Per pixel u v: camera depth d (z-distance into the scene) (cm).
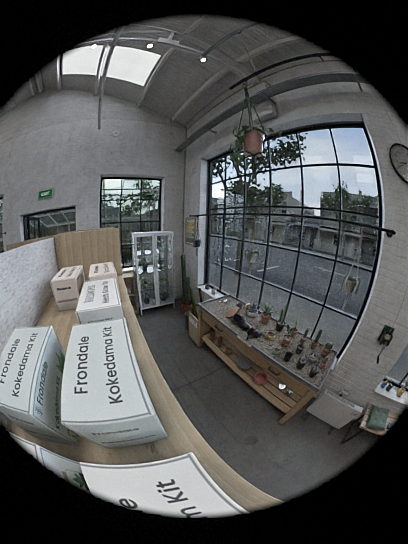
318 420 74.5
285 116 103.6
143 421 9.8
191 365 195.3
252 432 89.3
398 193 33.9
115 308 30.5
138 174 272.7
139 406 10.8
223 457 63.3
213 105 192.2
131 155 251.4
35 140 111.7
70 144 171.1
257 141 54.3
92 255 74.5
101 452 7.1
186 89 165.3
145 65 90.9
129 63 76.3
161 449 11.0
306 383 78.1
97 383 12.2
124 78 117.9
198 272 328.0
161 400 20.8
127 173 260.2
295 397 107.4
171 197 325.3
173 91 173.2
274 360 108.8
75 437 7.3
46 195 177.6
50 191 180.5
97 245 74.9
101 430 7.5
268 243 196.9
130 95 177.6
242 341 143.3
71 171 196.2
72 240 66.1
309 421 79.3
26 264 31.1
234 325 167.6
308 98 65.7
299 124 101.5
